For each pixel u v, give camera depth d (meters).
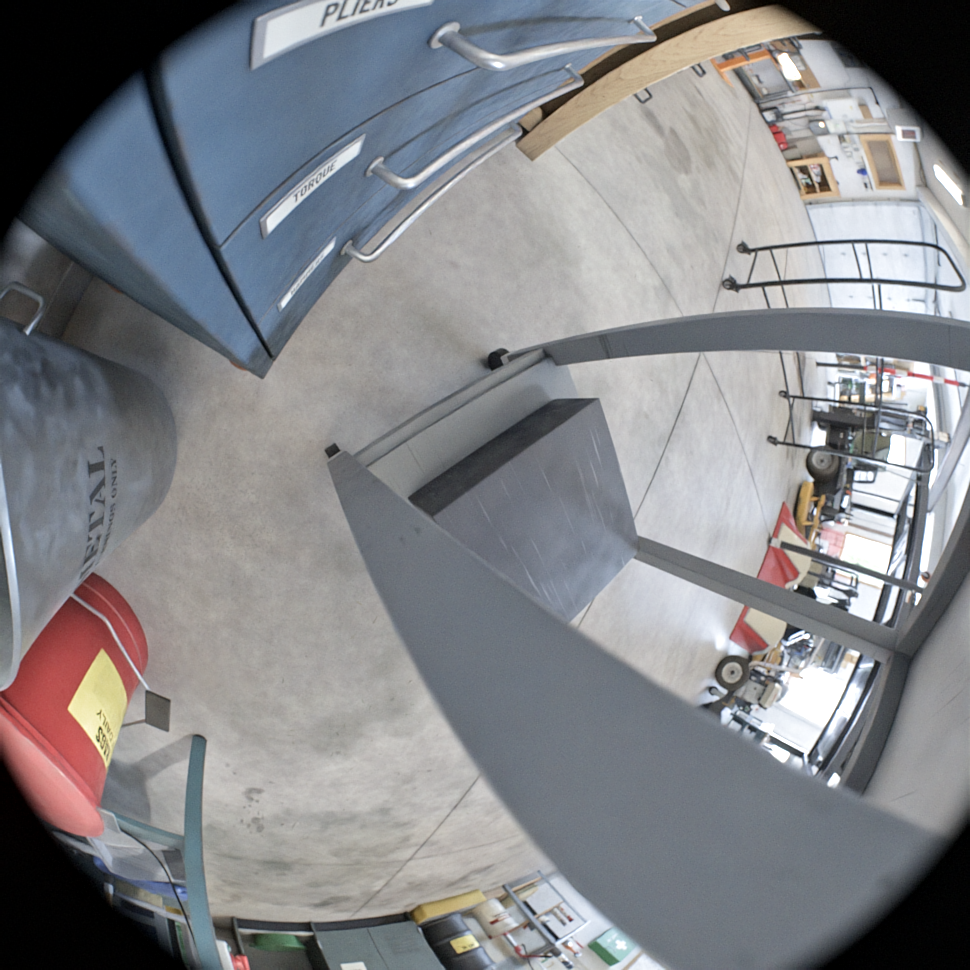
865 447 2.611
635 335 0.371
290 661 0.585
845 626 0.306
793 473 2.681
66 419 0.111
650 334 0.353
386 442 0.422
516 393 0.497
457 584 0.106
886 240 0.534
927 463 1.764
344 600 0.634
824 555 1.955
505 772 0.050
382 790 0.787
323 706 0.643
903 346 0.124
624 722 0.051
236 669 0.516
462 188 0.547
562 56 0.153
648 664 1.492
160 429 0.325
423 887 1.101
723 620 2.116
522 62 0.075
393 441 0.427
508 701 0.064
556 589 0.491
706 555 1.562
